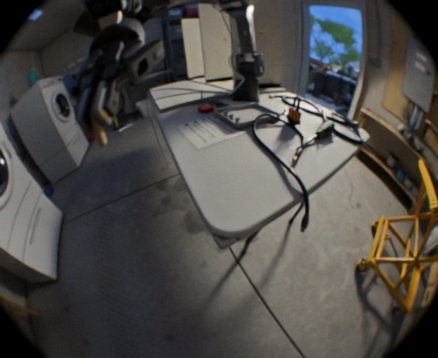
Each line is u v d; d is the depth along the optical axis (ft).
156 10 0.369
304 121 1.138
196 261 2.197
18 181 1.116
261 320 1.399
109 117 0.288
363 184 2.927
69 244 2.215
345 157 0.754
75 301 1.258
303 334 1.039
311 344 0.835
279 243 2.290
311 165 0.715
